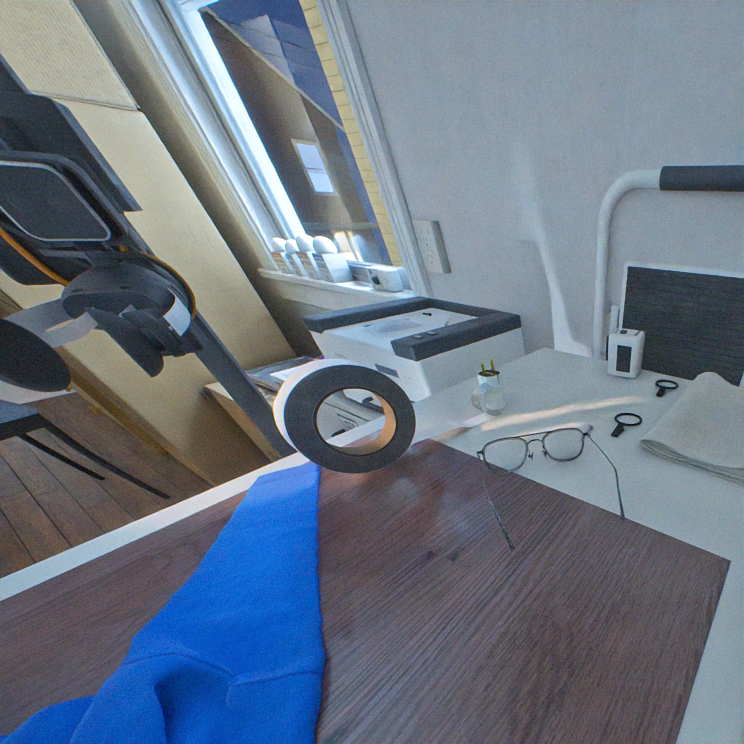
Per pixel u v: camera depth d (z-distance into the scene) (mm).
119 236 258
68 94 810
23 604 248
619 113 551
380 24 641
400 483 371
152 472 1492
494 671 223
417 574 280
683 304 638
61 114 362
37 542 1174
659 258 651
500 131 652
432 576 279
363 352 625
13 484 1400
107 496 1364
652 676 224
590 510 348
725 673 229
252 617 241
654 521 340
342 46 684
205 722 187
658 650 238
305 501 340
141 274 274
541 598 267
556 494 365
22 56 754
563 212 686
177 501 1356
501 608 259
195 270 1070
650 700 213
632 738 197
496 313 732
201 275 1084
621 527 330
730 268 605
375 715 202
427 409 511
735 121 493
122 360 1011
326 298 1266
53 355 192
